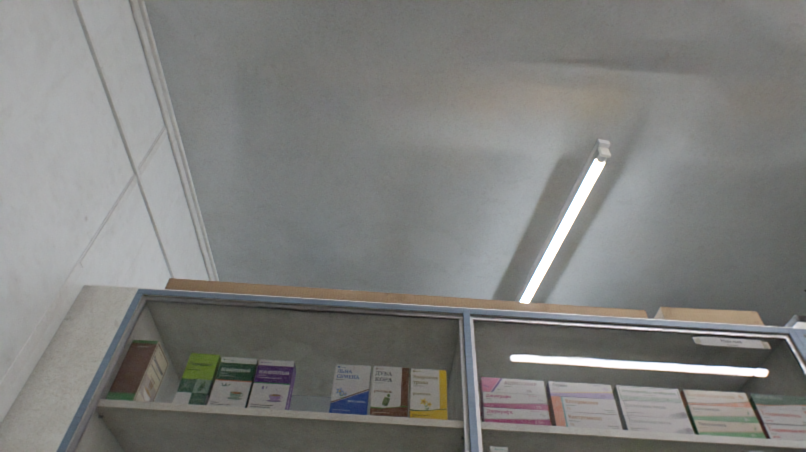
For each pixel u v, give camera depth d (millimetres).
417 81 1647
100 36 1348
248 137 1810
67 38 1218
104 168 1403
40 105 1141
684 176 1846
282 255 2191
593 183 1882
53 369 1170
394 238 2101
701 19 1487
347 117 1743
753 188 1869
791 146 1749
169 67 1649
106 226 1421
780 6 1455
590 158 1791
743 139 1739
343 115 1738
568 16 1496
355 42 1571
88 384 1149
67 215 1258
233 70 1647
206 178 1936
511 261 2161
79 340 1225
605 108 1683
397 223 2047
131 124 1528
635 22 1500
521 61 1590
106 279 1445
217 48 1601
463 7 1491
